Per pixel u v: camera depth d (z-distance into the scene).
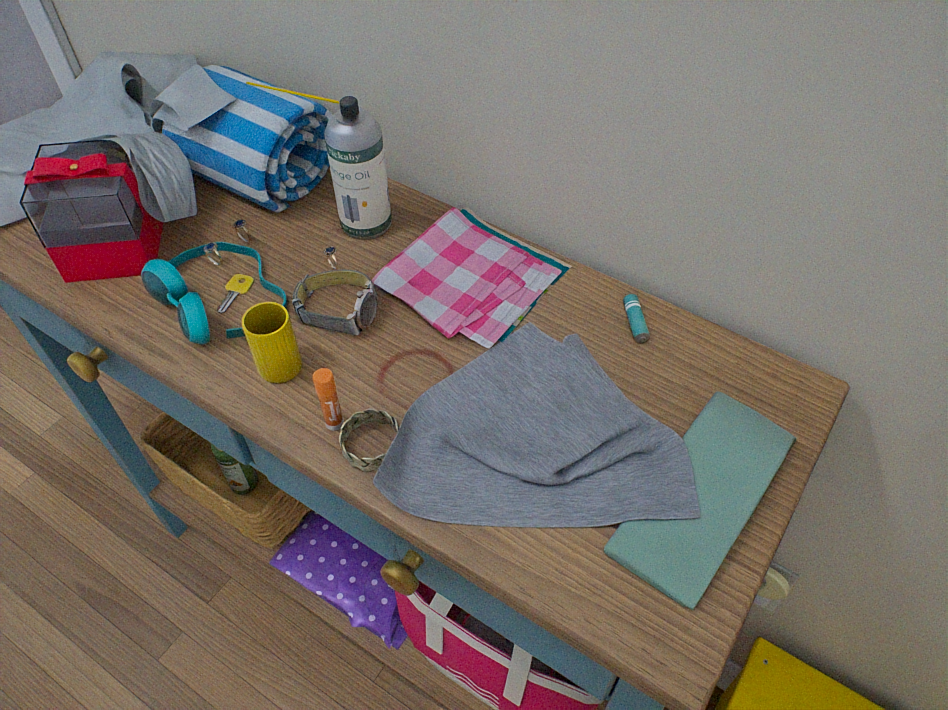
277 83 0.899
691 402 0.674
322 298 0.751
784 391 0.682
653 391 0.682
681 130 0.638
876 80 0.527
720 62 0.580
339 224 0.817
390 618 1.151
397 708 1.250
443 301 0.735
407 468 0.631
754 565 0.581
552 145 0.726
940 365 0.646
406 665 1.124
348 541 1.225
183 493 1.298
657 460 0.632
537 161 0.750
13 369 1.679
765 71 0.566
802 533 0.899
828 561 0.906
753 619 1.090
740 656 1.185
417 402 0.660
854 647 0.994
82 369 0.784
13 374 1.671
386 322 0.731
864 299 0.645
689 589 0.560
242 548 1.237
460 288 0.747
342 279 0.748
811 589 0.963
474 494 0.617
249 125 0.769
